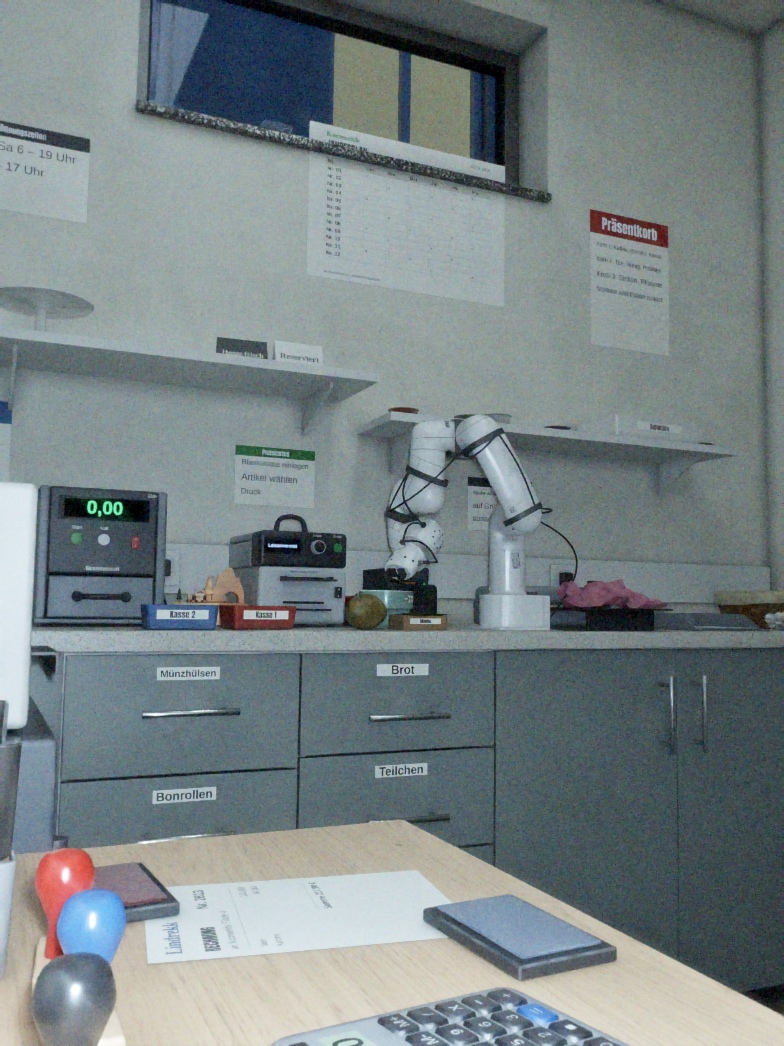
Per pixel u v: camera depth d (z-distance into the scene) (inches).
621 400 111.70
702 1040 17.99
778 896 84.96
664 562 112.62
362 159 99.20
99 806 61.65
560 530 106.82
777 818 85.57
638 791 79.45
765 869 84.56
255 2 103.77
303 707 67.86
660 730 80.85
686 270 117.32
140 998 19.53
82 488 70.71
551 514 106.47
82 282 86.99
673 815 80.78
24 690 35.35
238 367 82.69
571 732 77.12
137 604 71.65
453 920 23.47
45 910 19.24
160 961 21.46
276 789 66.61
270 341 94.13
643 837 79.32
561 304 109.11
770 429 120.26
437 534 79.02
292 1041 16.07
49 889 18.99
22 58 86.21
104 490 71.35
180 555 88.51
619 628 80.71
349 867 29.46
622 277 113.05
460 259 103.90
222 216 93.00
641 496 111.91
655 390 113.93
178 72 222.12
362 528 96.80
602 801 77.88
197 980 20.50
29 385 84.44
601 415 110.34
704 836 81.99
